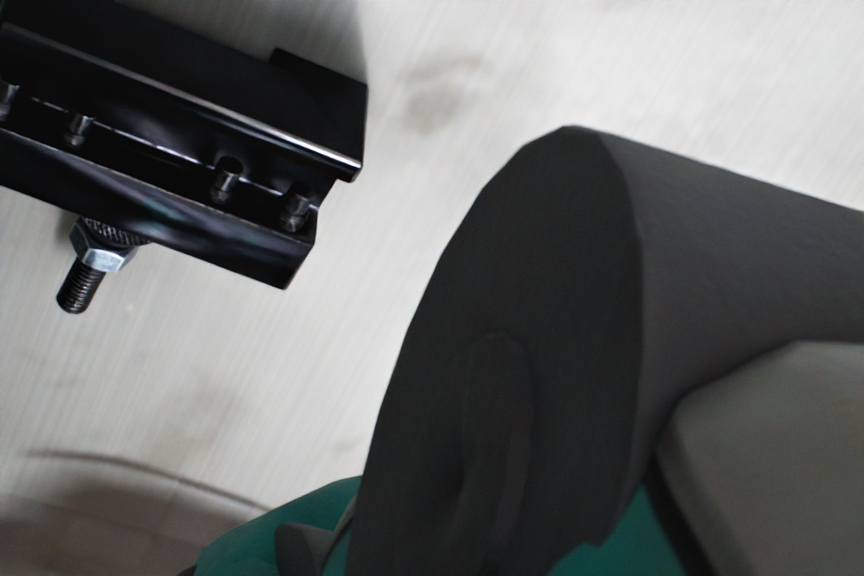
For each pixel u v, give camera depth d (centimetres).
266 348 40.3
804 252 6.0
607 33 35.1
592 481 5.6
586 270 6.0
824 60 35.4
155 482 43.1
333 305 39.5
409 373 7.3
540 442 6.0
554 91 35.9
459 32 35.1
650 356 5.5
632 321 5.6
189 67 34.0
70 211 35.2
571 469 5.8
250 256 35.8
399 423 7.3
